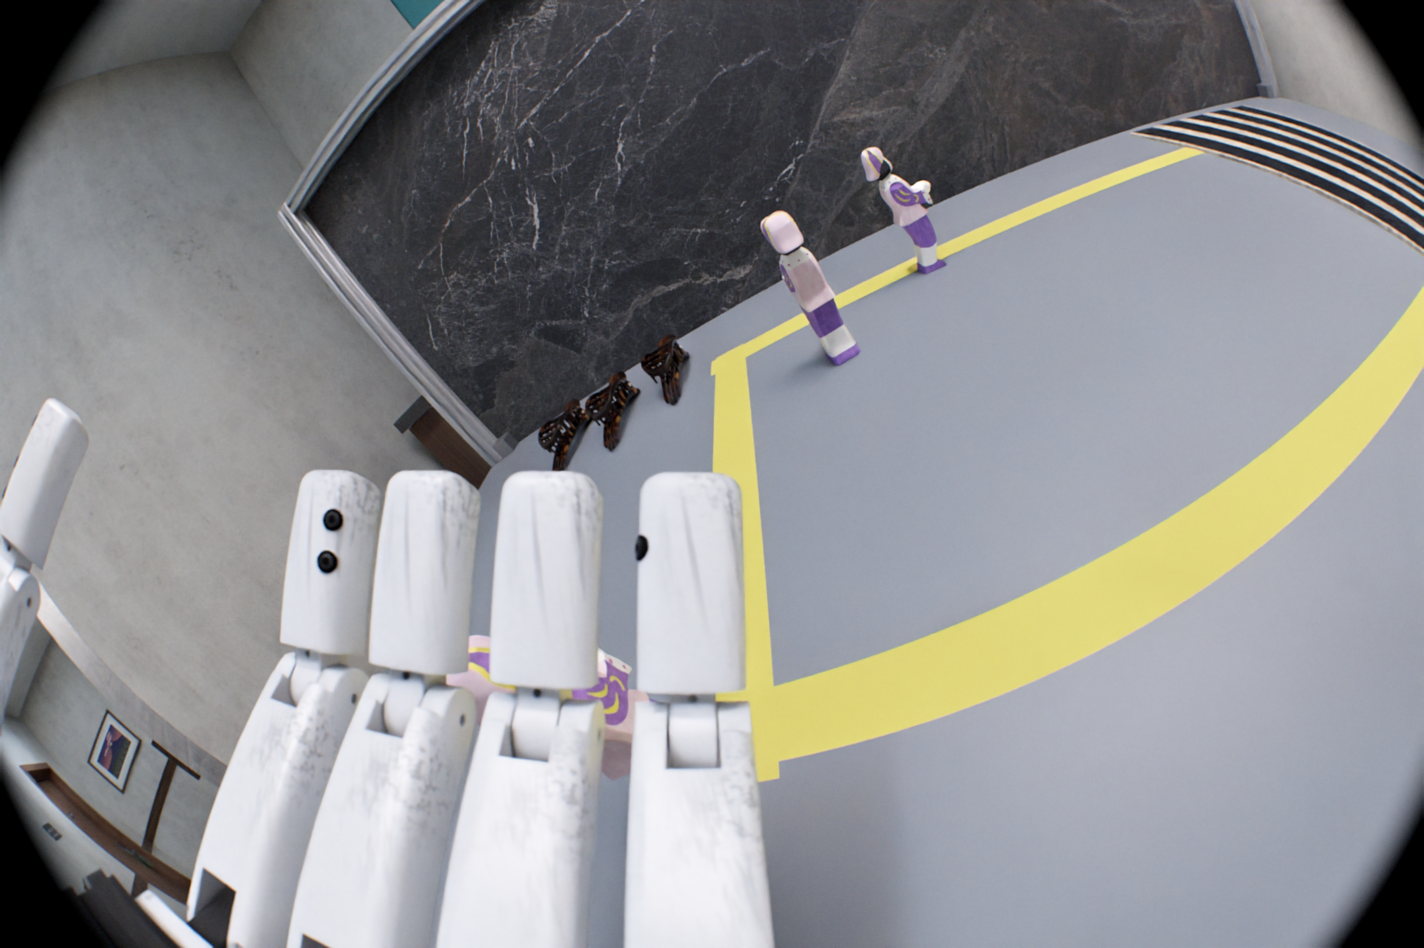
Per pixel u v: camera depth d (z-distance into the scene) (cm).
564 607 5.5
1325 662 5.2
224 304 69.7
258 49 61.9
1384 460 5.2
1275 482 10.0
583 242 54.7
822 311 32.5
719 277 58.0
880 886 10.8
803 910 11.2
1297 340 11.2
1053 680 12.6
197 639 47.0
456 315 59.9
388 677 5.4
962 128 43.9
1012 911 7.9
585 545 5.9
